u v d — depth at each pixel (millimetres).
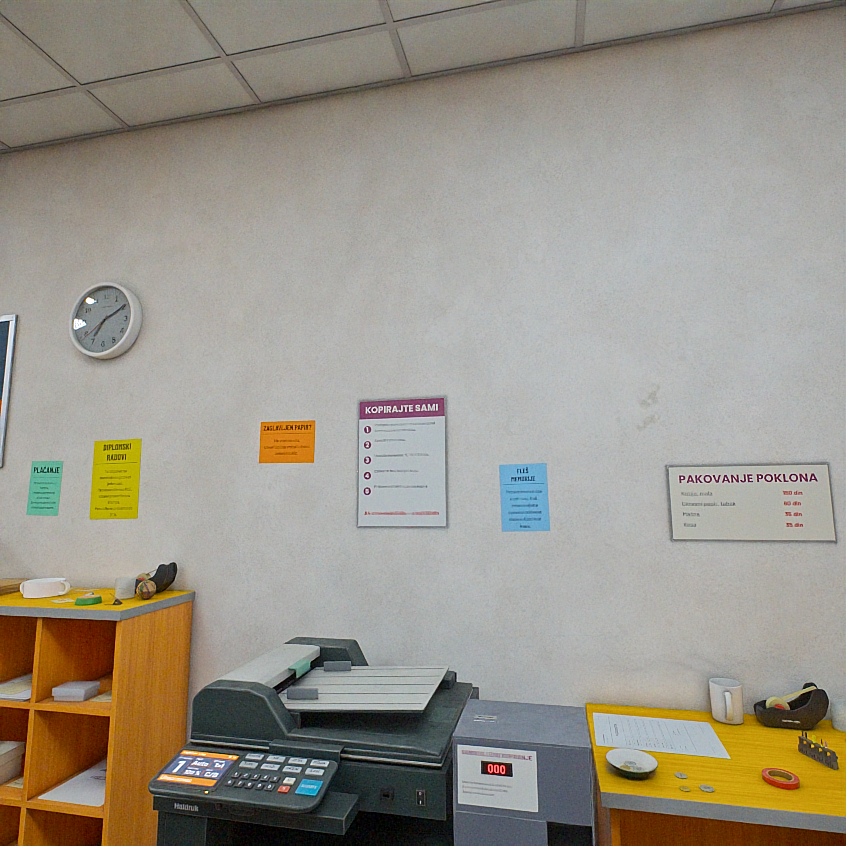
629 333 1711
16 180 2357
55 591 1837
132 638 1631
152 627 1713
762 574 1543
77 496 2076
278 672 1336
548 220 1816
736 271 1666
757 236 1666
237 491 1933
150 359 2086
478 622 1694
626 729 1409
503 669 1660
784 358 1604
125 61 1904
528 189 1846
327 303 1954
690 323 1675
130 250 2175
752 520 1560
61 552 2059
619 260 1747
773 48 1730
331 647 1565
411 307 1882
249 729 1198
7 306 2275
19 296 2268
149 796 1674
